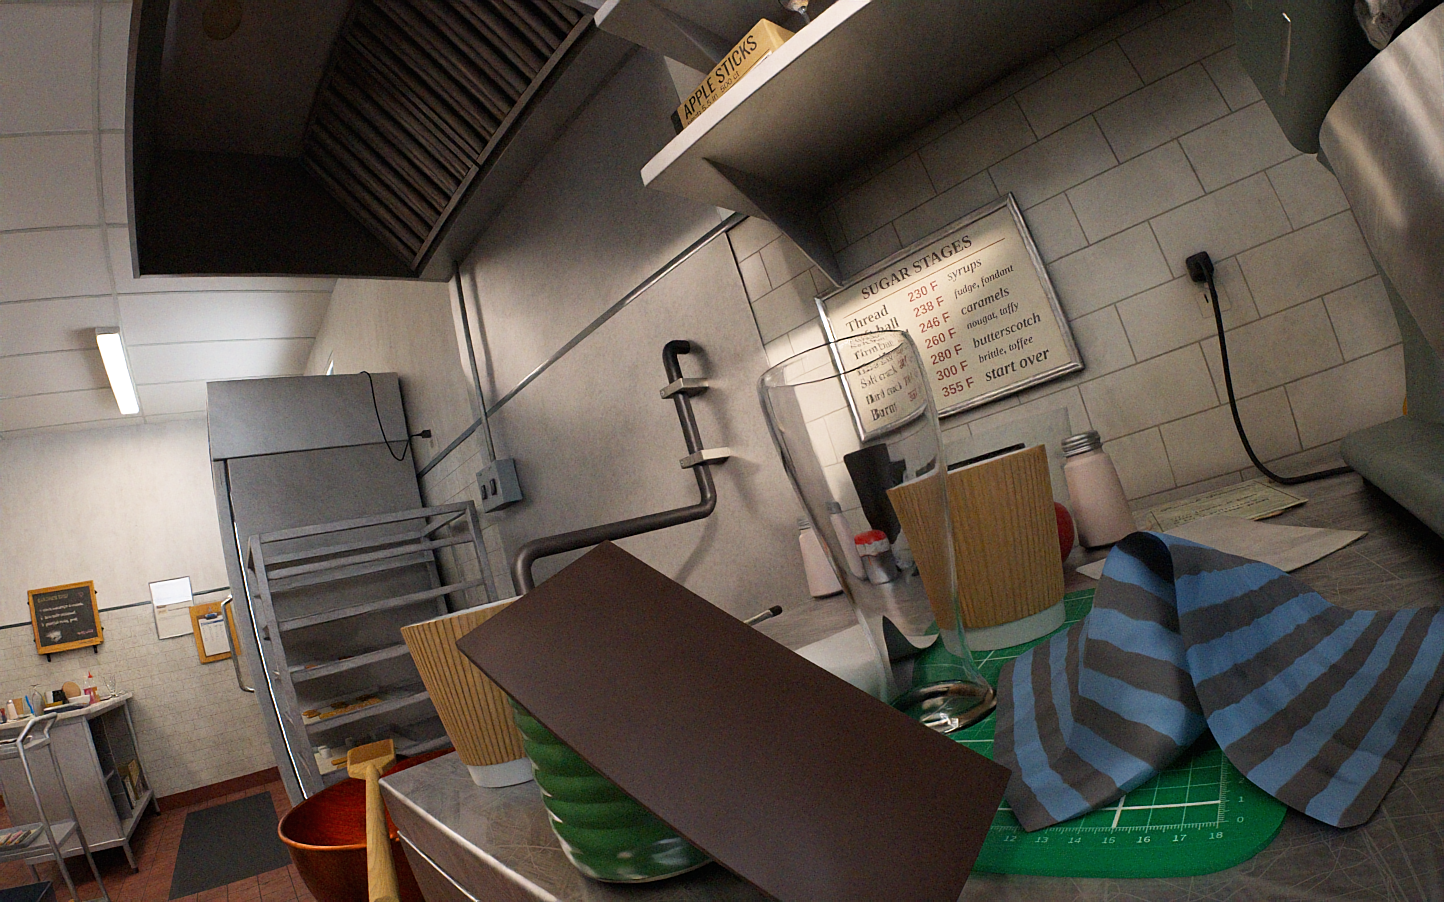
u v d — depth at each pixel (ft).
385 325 7.554
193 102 3.612
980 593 1.060
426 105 4.055
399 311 7.092
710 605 0.660
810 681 0.582
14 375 7.025
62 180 4.448
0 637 7.589
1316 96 0.761
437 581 6.589
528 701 0.531
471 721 1.050
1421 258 0.454
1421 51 0.304
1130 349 1.963
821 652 1.021
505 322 5.062
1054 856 0.430
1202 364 1.783
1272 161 1.467
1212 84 1.548
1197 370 1.799
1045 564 1.043
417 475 7.066
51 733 5.694
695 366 3.523
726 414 3.398
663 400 3.746
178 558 11.367
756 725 0.534
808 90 1.999
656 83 3.480
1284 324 1.552
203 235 4.118
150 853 6.761
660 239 3.608
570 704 0.535
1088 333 2.067
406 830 1.118
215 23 3.024
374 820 2.143
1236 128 1.531
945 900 0.395
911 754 0.514
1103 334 2.027
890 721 0.545
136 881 5.559
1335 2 0.478
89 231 5.475
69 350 7.440
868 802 0.472
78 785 5.740
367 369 8.354
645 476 3.949
